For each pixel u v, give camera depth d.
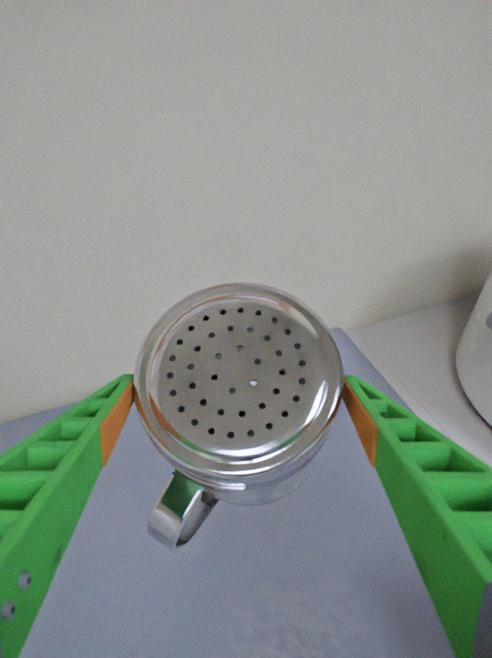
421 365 0.594
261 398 0.168
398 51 0.415
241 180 0.431
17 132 0.336
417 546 0.109
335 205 0.493
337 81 0.409
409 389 0.566
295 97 0.403
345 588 0.388
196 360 0.175
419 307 0.667
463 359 0.544
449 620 0.092
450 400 0.557
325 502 0.440
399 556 0.408
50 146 0.350
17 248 0.387
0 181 0.351
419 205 0.543
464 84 0.465
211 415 0.166
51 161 0.356
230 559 0.401
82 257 0.414
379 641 0.363
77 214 0.389
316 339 0.176
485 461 0.502
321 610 0.376
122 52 0.332
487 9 0.425
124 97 0.350
